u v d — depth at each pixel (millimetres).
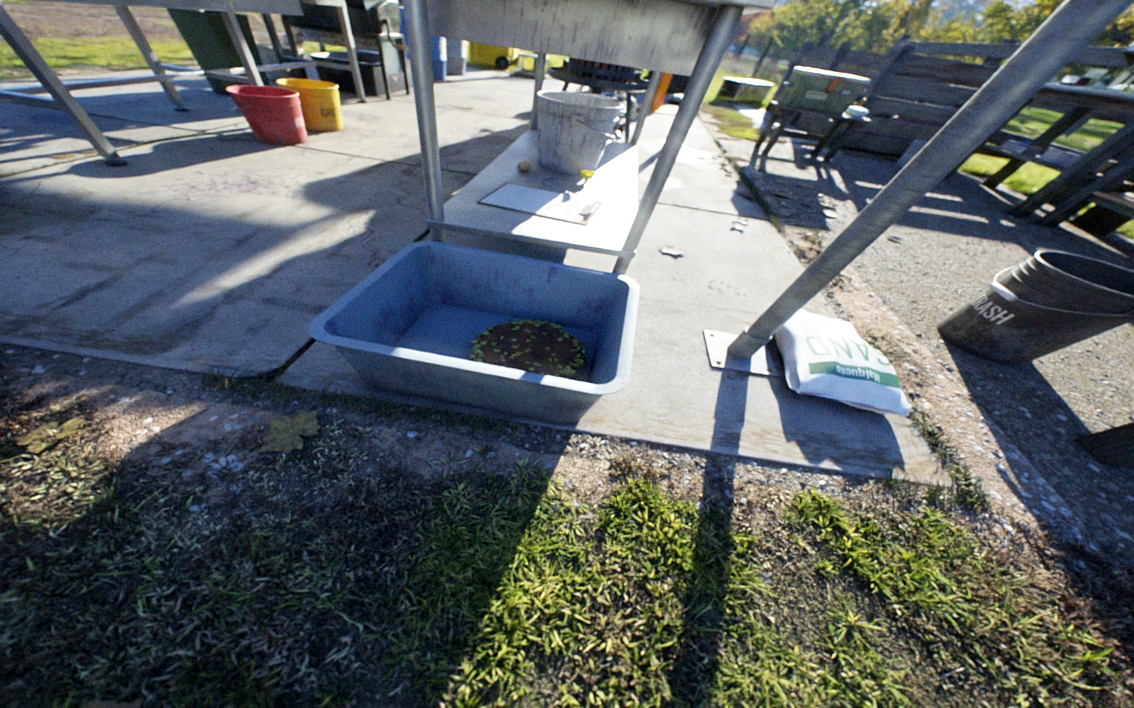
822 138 3383
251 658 484
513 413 812
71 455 648
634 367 992
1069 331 1063
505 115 3227
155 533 576
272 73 3134
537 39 710
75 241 1120
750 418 904
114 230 1189
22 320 865
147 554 555
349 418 775
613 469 753
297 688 467
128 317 912
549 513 670
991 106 540
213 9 1724
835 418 938
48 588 506
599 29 687
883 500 782
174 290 1007
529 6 673
